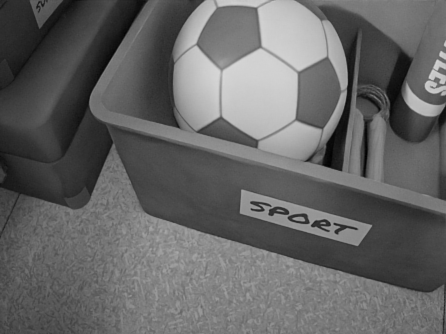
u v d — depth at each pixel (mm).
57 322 456
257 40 385
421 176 551
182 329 456
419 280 442
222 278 487
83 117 477
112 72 382
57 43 451
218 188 406
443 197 518
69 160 461
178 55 435
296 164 329
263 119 399
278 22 389
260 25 388
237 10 398
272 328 456
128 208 534
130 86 422
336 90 420
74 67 432
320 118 417
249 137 413
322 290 478
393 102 621
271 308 468
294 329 455
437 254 380
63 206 536
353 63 531
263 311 467
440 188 535
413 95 520
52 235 514
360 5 533
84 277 486
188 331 455
